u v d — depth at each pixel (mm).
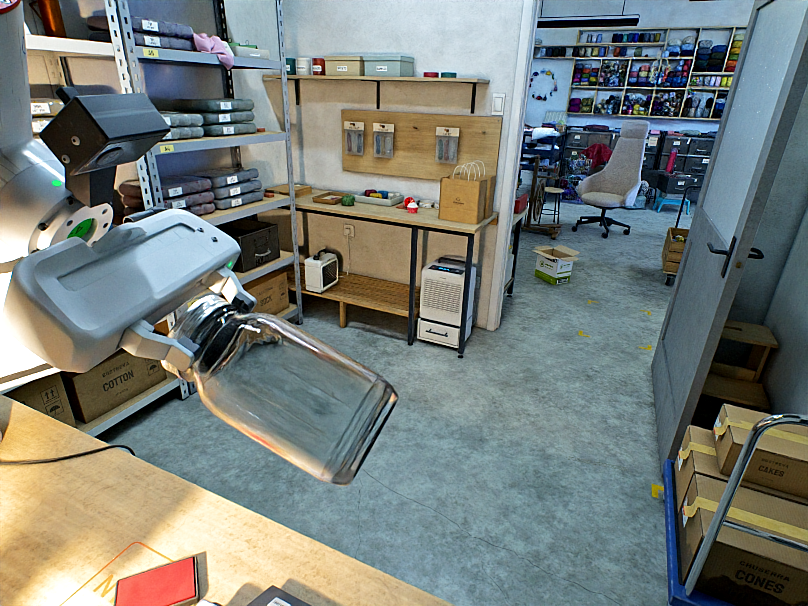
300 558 688
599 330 3403
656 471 2128
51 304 299
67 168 323
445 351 3063
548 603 1560
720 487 1544
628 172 5770
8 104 324
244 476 2030
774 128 1517
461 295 2903
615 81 7429
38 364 870
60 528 722
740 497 1507
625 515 1899
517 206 3409
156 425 2317
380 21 2917
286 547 703
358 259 3631
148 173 2077
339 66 2904
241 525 736
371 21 2940
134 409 2246
